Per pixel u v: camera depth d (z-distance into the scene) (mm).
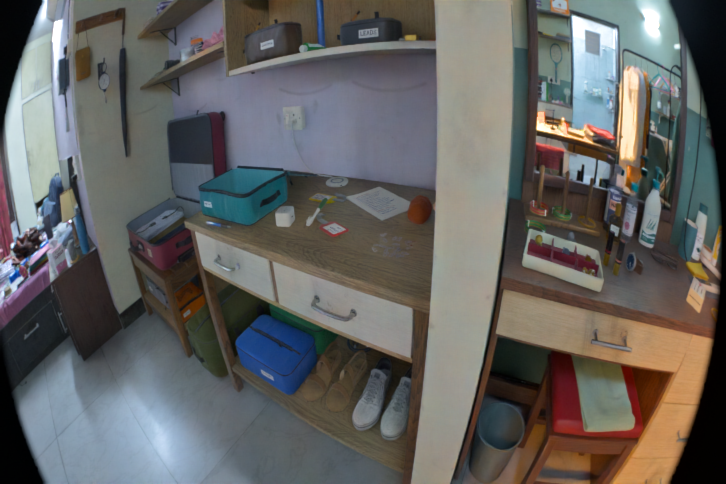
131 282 1701
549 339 596
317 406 1119
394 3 927
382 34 816
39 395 970
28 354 1074
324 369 1250
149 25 1288
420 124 1049
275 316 1413
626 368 646
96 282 1446
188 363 1465
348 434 1014
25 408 823
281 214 899
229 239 886
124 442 985
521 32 757
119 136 1475
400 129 1094
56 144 2919
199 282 1840
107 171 1434
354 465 1045
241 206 912
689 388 351
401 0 911
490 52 339
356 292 706
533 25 694
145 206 1753
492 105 363
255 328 1309
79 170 1298
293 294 828
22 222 2392
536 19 681
